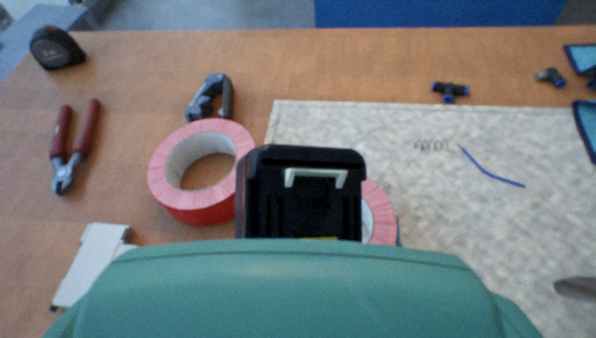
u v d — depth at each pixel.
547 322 0.301
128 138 0.480
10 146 0.497
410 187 0.387
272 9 2.160
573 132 0.403
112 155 0.466
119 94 0.534
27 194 0.445
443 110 0.442
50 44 0.548
